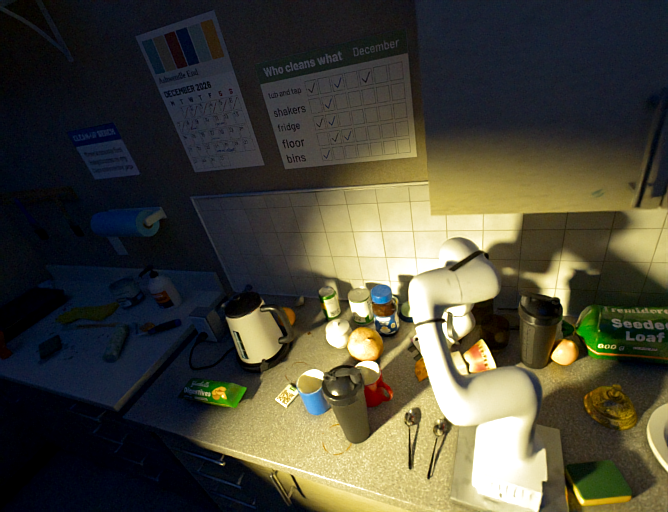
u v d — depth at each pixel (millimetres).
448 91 544
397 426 839
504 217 924
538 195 587
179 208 1343
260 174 1123
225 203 1235
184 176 1240
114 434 1375
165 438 1141
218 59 950
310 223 1156
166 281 1440
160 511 1642
